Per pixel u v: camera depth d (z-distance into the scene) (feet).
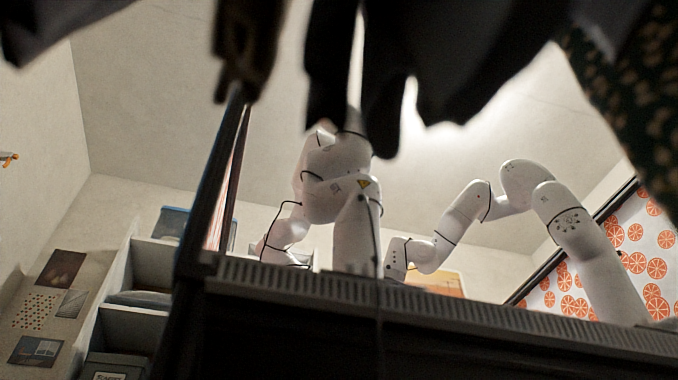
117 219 7.780
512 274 9.337
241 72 1.288
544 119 7.358
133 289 6.880
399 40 1.310
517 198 4.235
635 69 1.632
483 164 8.061
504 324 2.199
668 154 1.395
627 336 2.364
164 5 6.154
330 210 3.026
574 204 3.330
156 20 6.304
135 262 6.579
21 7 1.108
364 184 2.970
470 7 0.907
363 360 2.573
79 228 7.460
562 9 0.828
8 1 1.164
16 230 6.143
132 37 6.487
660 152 1.423
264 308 2.081
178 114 7.415
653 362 2.394
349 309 2.071
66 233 7.331
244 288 1.964
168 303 5.781
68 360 4.858
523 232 9.347
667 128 1.406
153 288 6.972
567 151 7.819
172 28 6.381
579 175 8.206
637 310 2.874
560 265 5.378
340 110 1.467
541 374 2.317
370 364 2.608
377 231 2.787
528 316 2.282
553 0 0.863
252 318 1.992
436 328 2.224
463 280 8.831
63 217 7.530
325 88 1.463
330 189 3.038
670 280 3.972
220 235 5.117
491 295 8.769
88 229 7.490
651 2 1.335
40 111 6.138
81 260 7.052
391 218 9.113
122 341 6.012
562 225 3.279
